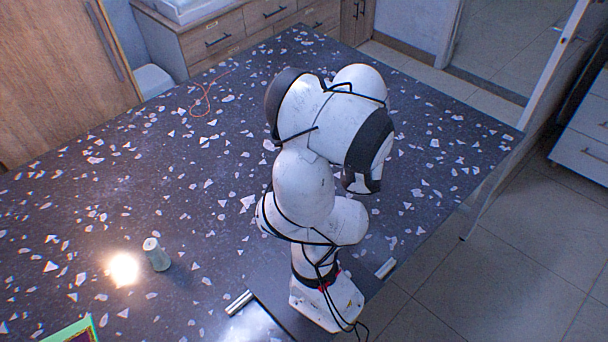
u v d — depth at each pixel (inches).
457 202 53.83
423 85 70.83
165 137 64.09
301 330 42.26
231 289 46.65
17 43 55.23
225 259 49.27
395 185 56.10
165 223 53.10
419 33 122.67
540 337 71.01
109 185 57.79
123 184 57.83
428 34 120.58
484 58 127.92
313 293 41.15
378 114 23.14
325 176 25.22
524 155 98.61
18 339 43.61
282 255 48.21
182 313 44.95
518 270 79.57
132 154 61.80
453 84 119.58
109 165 60.41
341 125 22.82
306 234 34.08
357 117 22.84
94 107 68.13
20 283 48.02
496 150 59.90
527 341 70.64
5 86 56.94
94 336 43.20
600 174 86.78
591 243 83.01
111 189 57.28
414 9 119.24
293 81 24.03
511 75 121.60
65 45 59.74
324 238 34.09
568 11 145.74
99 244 51.27
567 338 70.75
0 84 56.36
